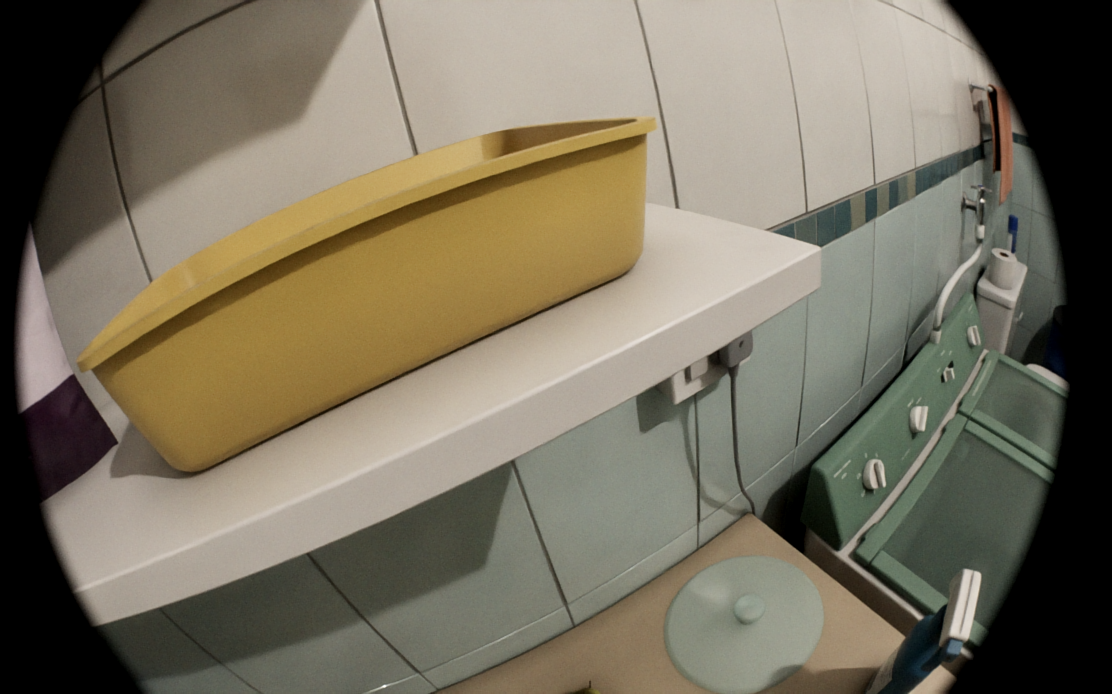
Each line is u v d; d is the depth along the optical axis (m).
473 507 0.417
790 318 0.534
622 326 0.161
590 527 0.496
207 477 0.134
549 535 0.473
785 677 0.402
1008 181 0.860
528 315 0.179
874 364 0.717
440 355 0.167
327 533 0.126
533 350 0.160
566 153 0.154
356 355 0.149
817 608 0.464
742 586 0.532
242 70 0.219
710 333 0.166
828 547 0.597
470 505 0.414
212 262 0.226
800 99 0.428
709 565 0.588
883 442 0.616
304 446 0.140
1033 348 1.382
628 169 0.169
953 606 0.221
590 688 0.437
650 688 0.453
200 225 0.243
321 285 0.133
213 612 0.328
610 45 0.322
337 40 0.241
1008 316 0.926
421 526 0.399
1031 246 1.251
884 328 0.695
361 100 0.265
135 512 0.121
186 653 0.323
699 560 0.600
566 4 0.295
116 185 0.200
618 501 0.500
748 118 0.404
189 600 0.312
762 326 0.511
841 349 0.629
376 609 0.411
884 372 0.759
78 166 0.176
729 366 0.417
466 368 0.160
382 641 0.430
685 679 0.451
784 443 0.631
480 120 0.305
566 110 0.328
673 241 0.219
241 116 0.231
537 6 0.287
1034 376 0.635
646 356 0.155
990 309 0.992
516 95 0.309
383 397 0.156
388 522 0.383
